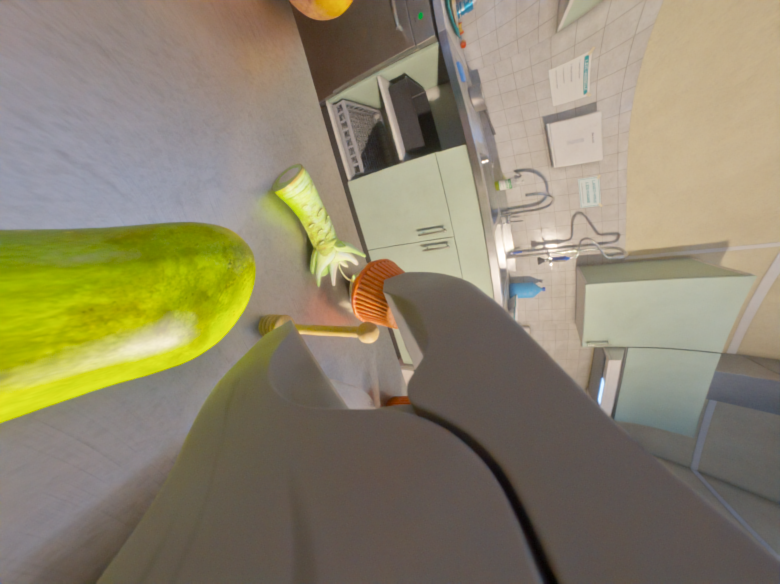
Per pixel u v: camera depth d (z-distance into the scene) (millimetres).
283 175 203
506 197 1673
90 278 73
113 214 109
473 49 1330
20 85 99
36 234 74
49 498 97
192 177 143
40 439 95
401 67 1153
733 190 1133
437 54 1085
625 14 1055
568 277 1689
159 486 117
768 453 1588
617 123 1186
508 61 1283
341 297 276
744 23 993
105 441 104
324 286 255
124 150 114
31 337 67
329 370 250
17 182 94
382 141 1878
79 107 107
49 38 107
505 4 1184
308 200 207
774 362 1340
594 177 1349
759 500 1719
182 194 137
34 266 68
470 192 1247
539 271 1777
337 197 280
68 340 70
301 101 231
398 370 371
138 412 112
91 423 101
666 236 1290
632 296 1255
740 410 1527
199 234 107
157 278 85
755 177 1103
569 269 1663
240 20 173
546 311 1871
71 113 105
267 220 199
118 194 111
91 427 101
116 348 78
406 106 1265
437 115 1619
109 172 109
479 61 1348
